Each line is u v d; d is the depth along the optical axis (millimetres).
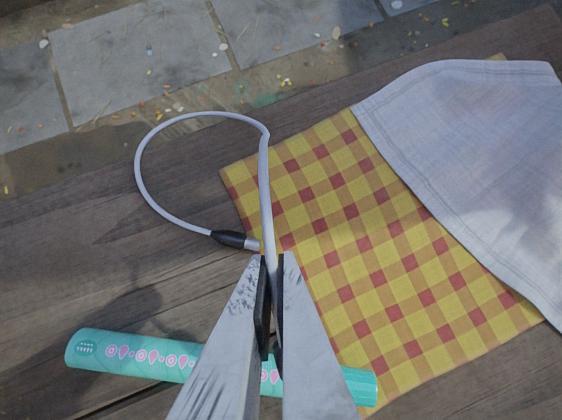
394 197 223
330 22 1147
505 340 203
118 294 209
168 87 1085
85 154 1029
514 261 210
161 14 1149
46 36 1124
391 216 220
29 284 209
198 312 206
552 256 207
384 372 198
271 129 235
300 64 1111
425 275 212
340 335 203
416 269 213
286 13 1154
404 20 1154
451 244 216
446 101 234
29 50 1113
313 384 55
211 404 53
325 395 52
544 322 207
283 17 1150
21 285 209
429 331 203
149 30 1134
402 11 1159
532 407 196
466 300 208
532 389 198
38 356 200
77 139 1040
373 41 1134
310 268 212
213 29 1137
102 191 224
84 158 1026
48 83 1086
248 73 1102
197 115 244
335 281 210
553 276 210
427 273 212
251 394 65
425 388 197
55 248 215
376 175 227
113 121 1059
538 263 211
